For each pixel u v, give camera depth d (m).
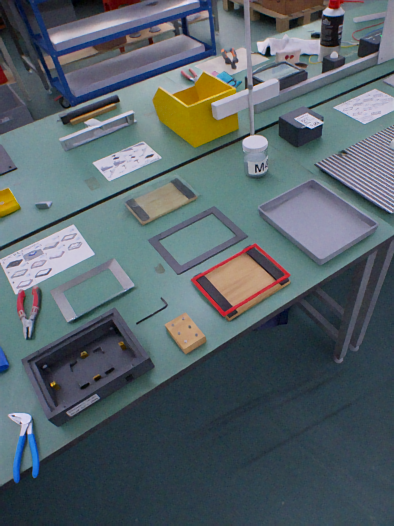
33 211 1.259
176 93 1.543
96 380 0.878
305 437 1.574
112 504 1.460
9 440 0.817
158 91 1.418
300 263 1.068
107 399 0.862
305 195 1.228
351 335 1.599
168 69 3.196
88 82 2.990
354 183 1.225
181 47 3.288
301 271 1.052
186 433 1.606
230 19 4.314
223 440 1.583
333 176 1.250
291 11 3.948
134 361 0.860
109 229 1.188
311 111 1.389
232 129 1.468
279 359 1.786
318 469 1.500
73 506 1.461
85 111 1.581
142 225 1.190
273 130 1.465
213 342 0.935
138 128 1.525
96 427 0.839
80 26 2.843
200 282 1.022
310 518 1.403
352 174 1.252
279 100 1.565
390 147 1.328
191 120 1.339
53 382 0.855
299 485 1.470
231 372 1.759
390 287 1.995
